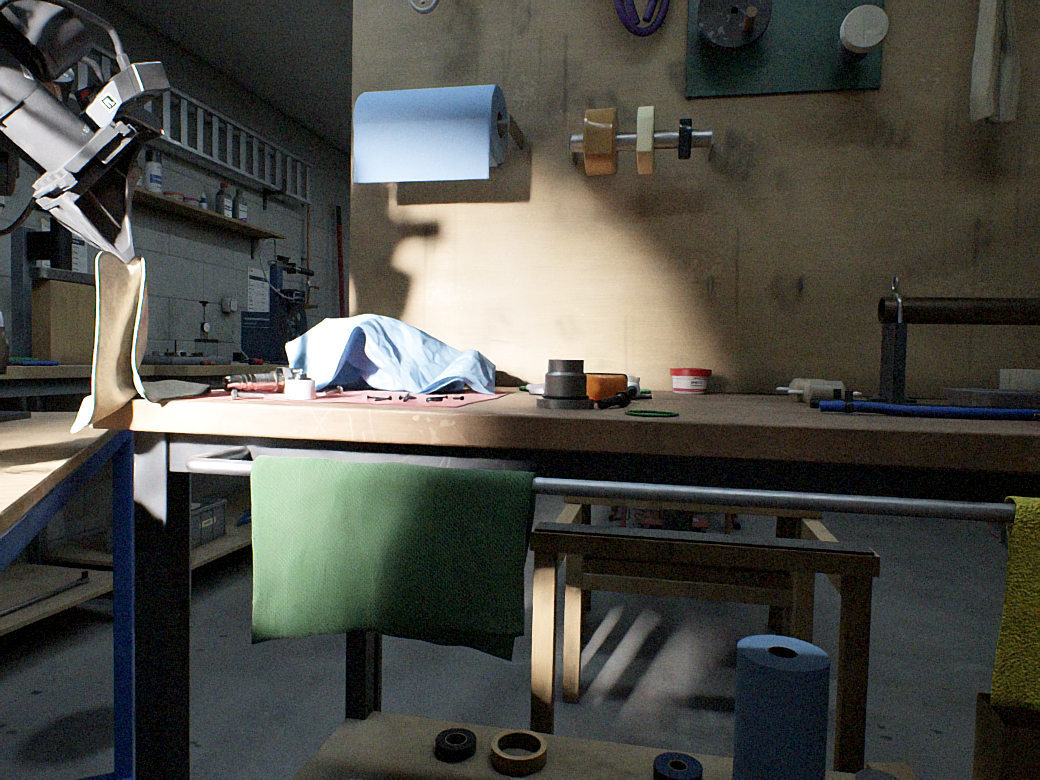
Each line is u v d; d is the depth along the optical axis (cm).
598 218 120.2
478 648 61.2
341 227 486.0
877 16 100.1
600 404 71.7
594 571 237.2
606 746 121.3
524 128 122.2
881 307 101.0
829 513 448.5
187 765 79.7
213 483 366.9
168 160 326.7
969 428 58.1
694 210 116.9
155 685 76.1
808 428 57.7
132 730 133.3
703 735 178.0
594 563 237.1
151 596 75.8
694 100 116.2
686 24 116.0
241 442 73.4
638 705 192.9
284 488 61.7
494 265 124.2
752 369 115.9
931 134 109.2
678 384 110.0
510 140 122.8
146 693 76.4
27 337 226.3
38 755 162.5
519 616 57.7
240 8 294.1
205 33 317.9
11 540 52.1
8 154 102.7
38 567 244.8
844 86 111.0
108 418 71.4
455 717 184.3
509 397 89.3
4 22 62.0
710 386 117.4
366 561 60.6
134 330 75.3
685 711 190.1
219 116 344.5
